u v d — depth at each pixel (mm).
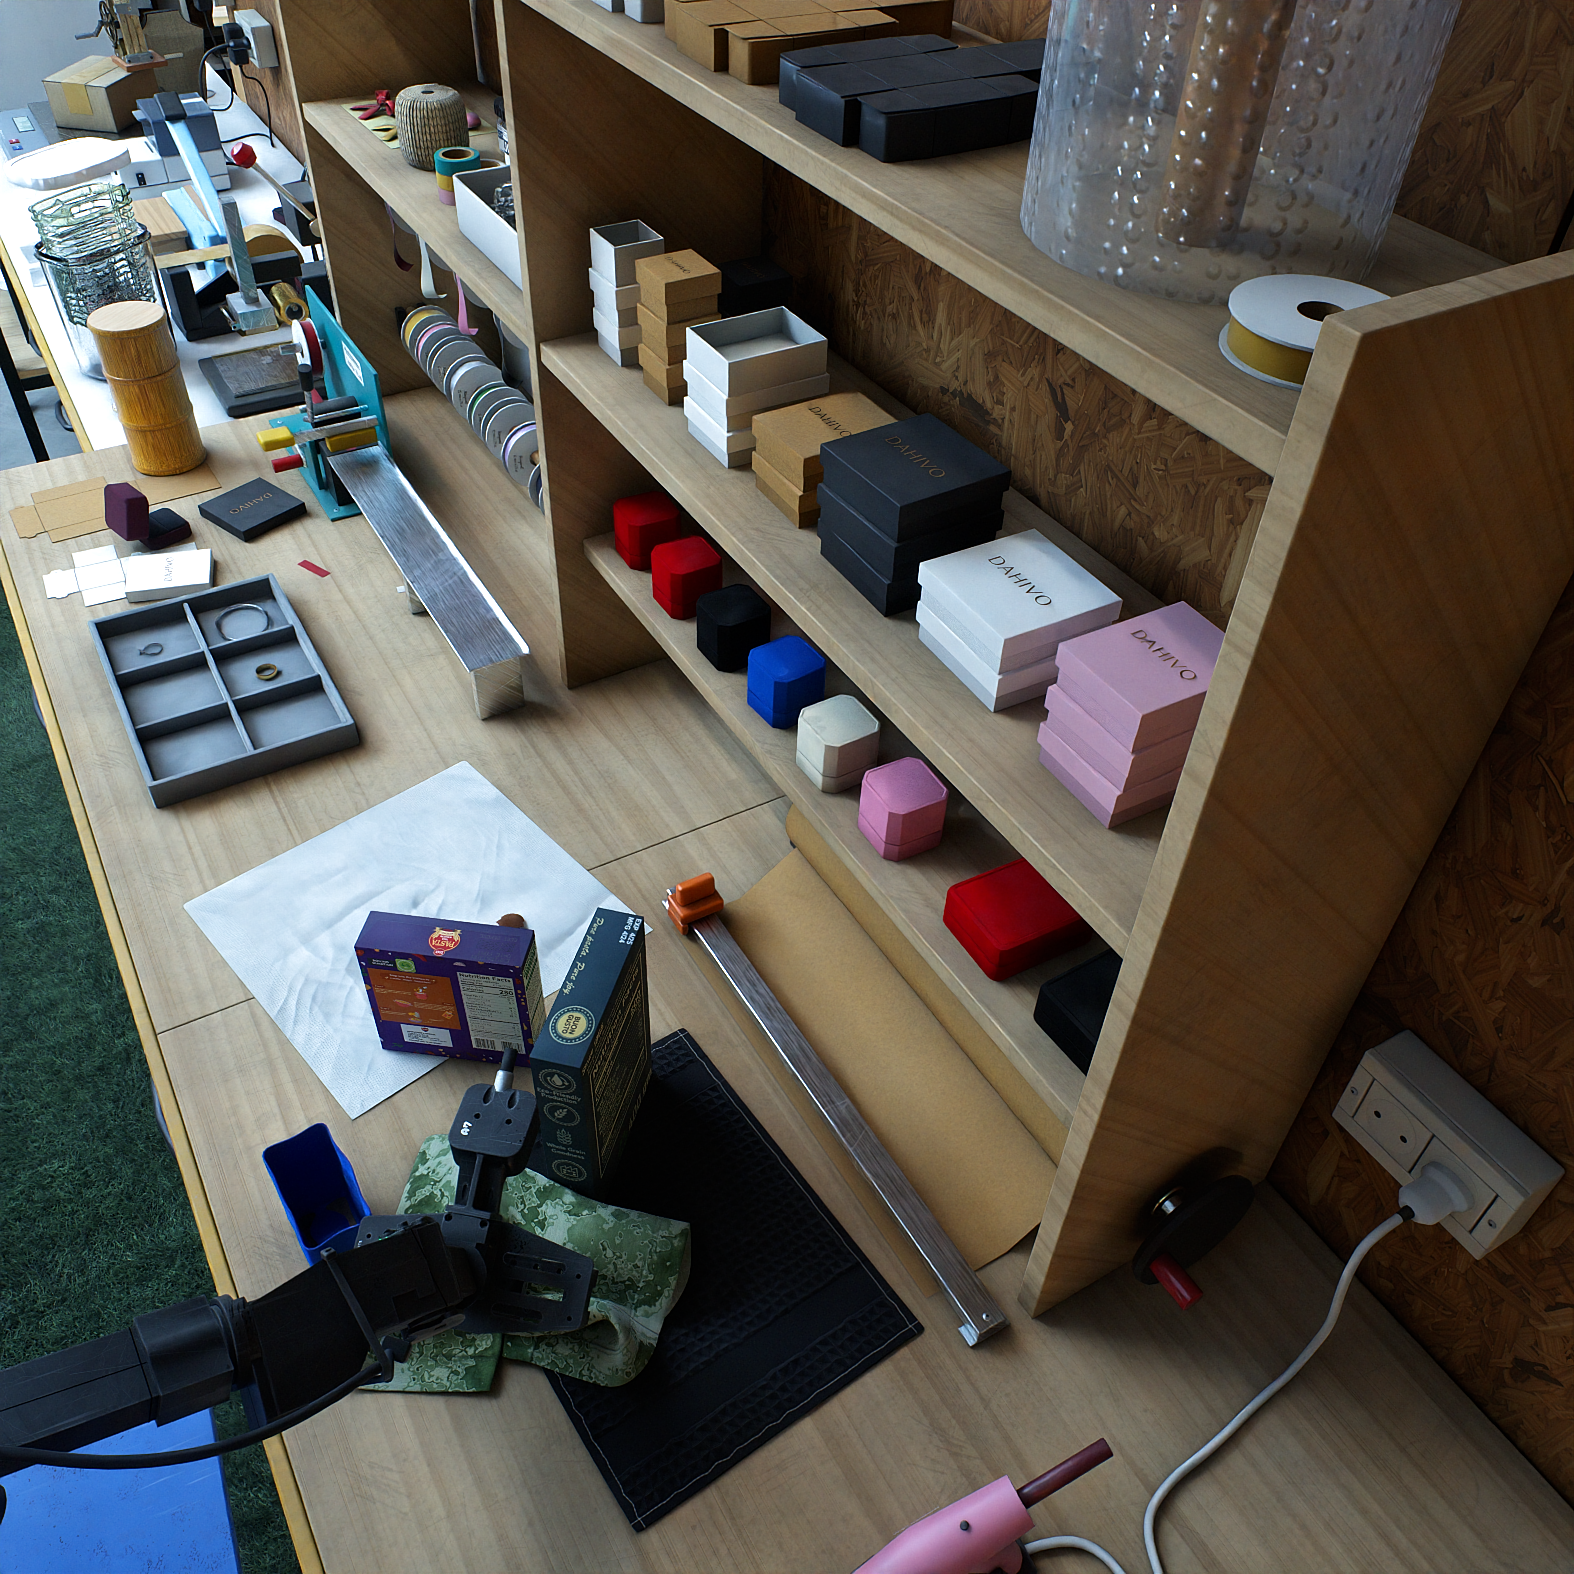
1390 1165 880
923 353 1103
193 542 1644
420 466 1792
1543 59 615
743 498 1023
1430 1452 913
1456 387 522
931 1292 981
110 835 1287
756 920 1234
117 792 1330
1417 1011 871
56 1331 1847
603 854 1290
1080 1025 894
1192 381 552
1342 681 620
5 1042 2185
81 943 2333
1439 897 825
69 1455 597
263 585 1554
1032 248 646
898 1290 983
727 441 1035
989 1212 1024
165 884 1245
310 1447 892
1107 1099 786
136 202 2395
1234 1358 955
